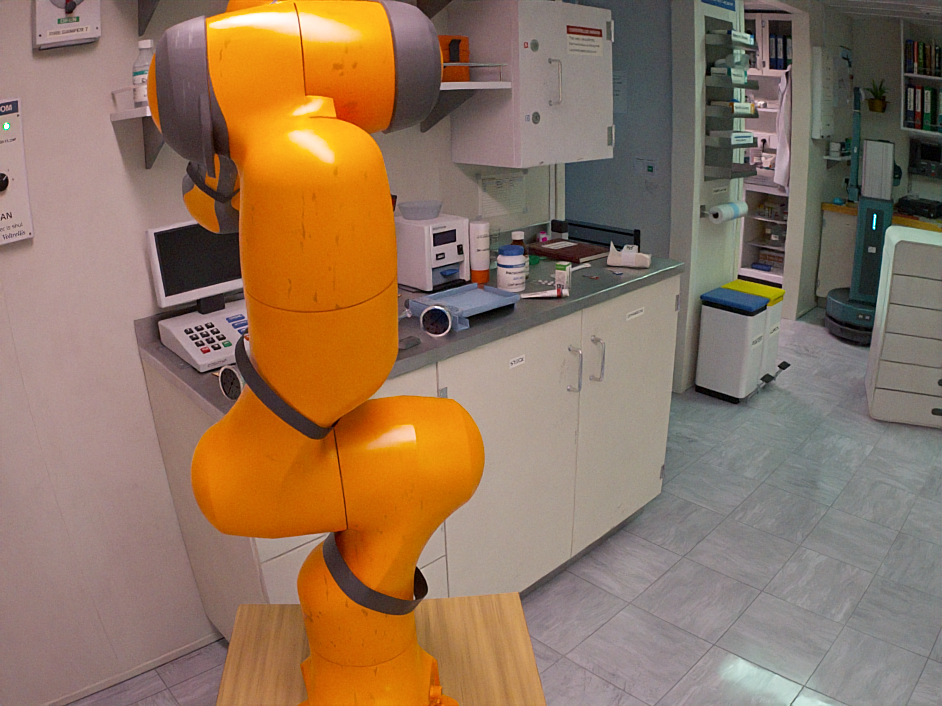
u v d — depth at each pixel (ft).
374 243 1.473
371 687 2.043
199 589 5.721
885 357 9.387
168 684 5.396
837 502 7.822
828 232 14.366
